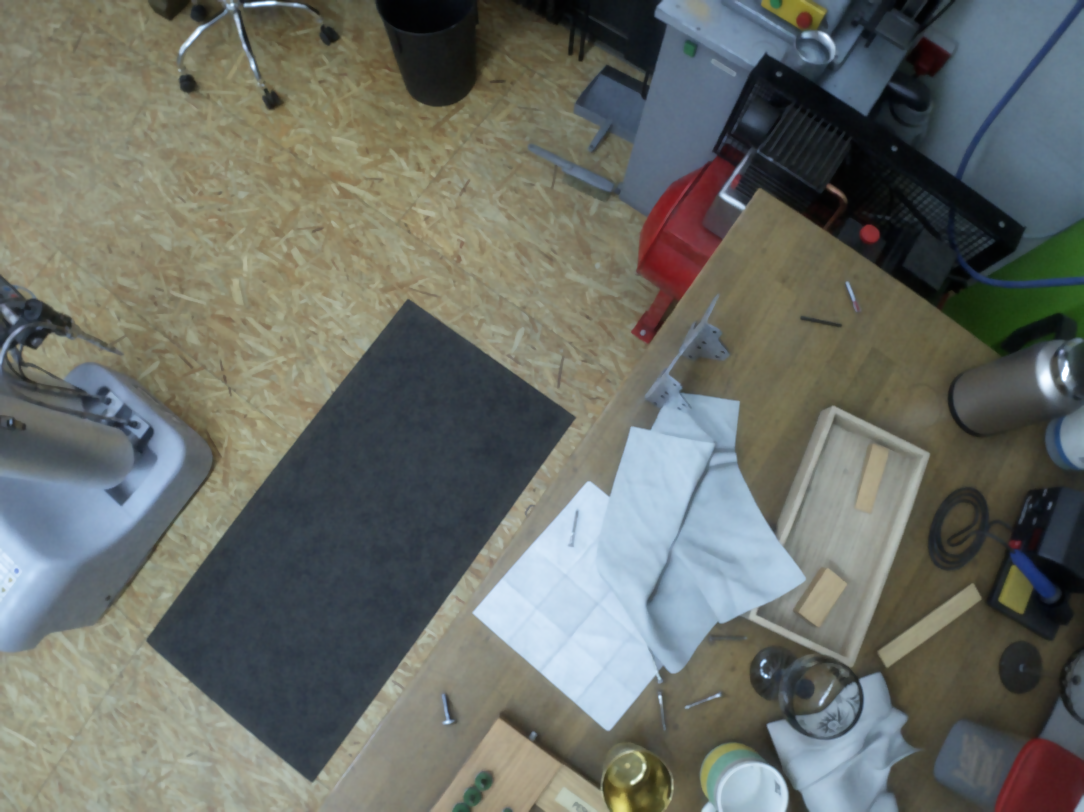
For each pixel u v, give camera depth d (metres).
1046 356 0.696
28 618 1.369
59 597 1.422
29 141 1.963
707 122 1.392
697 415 0.863
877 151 1.051
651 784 0.745
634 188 1.801
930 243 1.056
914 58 1.318
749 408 0.866
